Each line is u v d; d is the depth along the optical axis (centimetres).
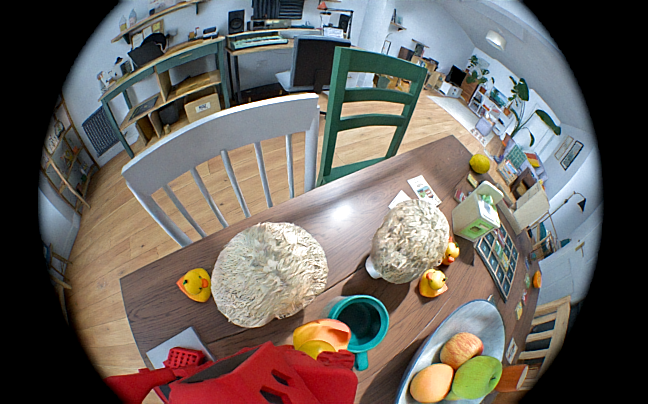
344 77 43.4
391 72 48.8
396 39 215.4
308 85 119.0
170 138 19.7
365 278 27.0
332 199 34.3
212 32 92.4
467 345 14.1
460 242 32.8
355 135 168.5
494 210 27.3
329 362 6.4
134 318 14.2
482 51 268.5
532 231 144.6
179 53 72.6
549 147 164.5
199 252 24.9
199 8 69.0
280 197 119.4
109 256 64.6
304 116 31.7
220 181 119.5
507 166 180.7
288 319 22.1
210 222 101.9
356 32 183.9
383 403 14.0
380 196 36.4
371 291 25.9
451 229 34.5
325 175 74.5
